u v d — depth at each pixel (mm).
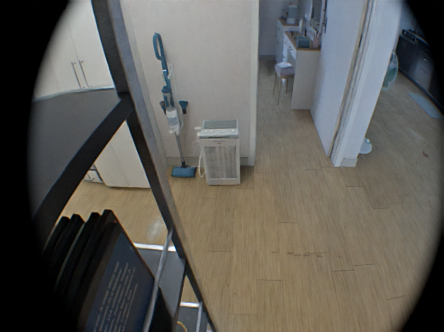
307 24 3215
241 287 1291
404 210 1617
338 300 1194
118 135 1510
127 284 224
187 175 1967
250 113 1742
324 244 1469
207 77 1590
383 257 1355
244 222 1630
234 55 1484
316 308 1175
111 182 1832
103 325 174
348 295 1208
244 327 1129
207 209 1730
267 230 1573
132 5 1292
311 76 2593
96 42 1107
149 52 1487
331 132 2013
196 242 1522
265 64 4258
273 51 4369
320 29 2421
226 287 1293
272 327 1122
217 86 1629
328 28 2051
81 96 183
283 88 3383
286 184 1897
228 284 1306
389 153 2154
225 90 1646
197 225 1624
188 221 1653
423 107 2937
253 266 1384
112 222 211
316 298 1216
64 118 154
